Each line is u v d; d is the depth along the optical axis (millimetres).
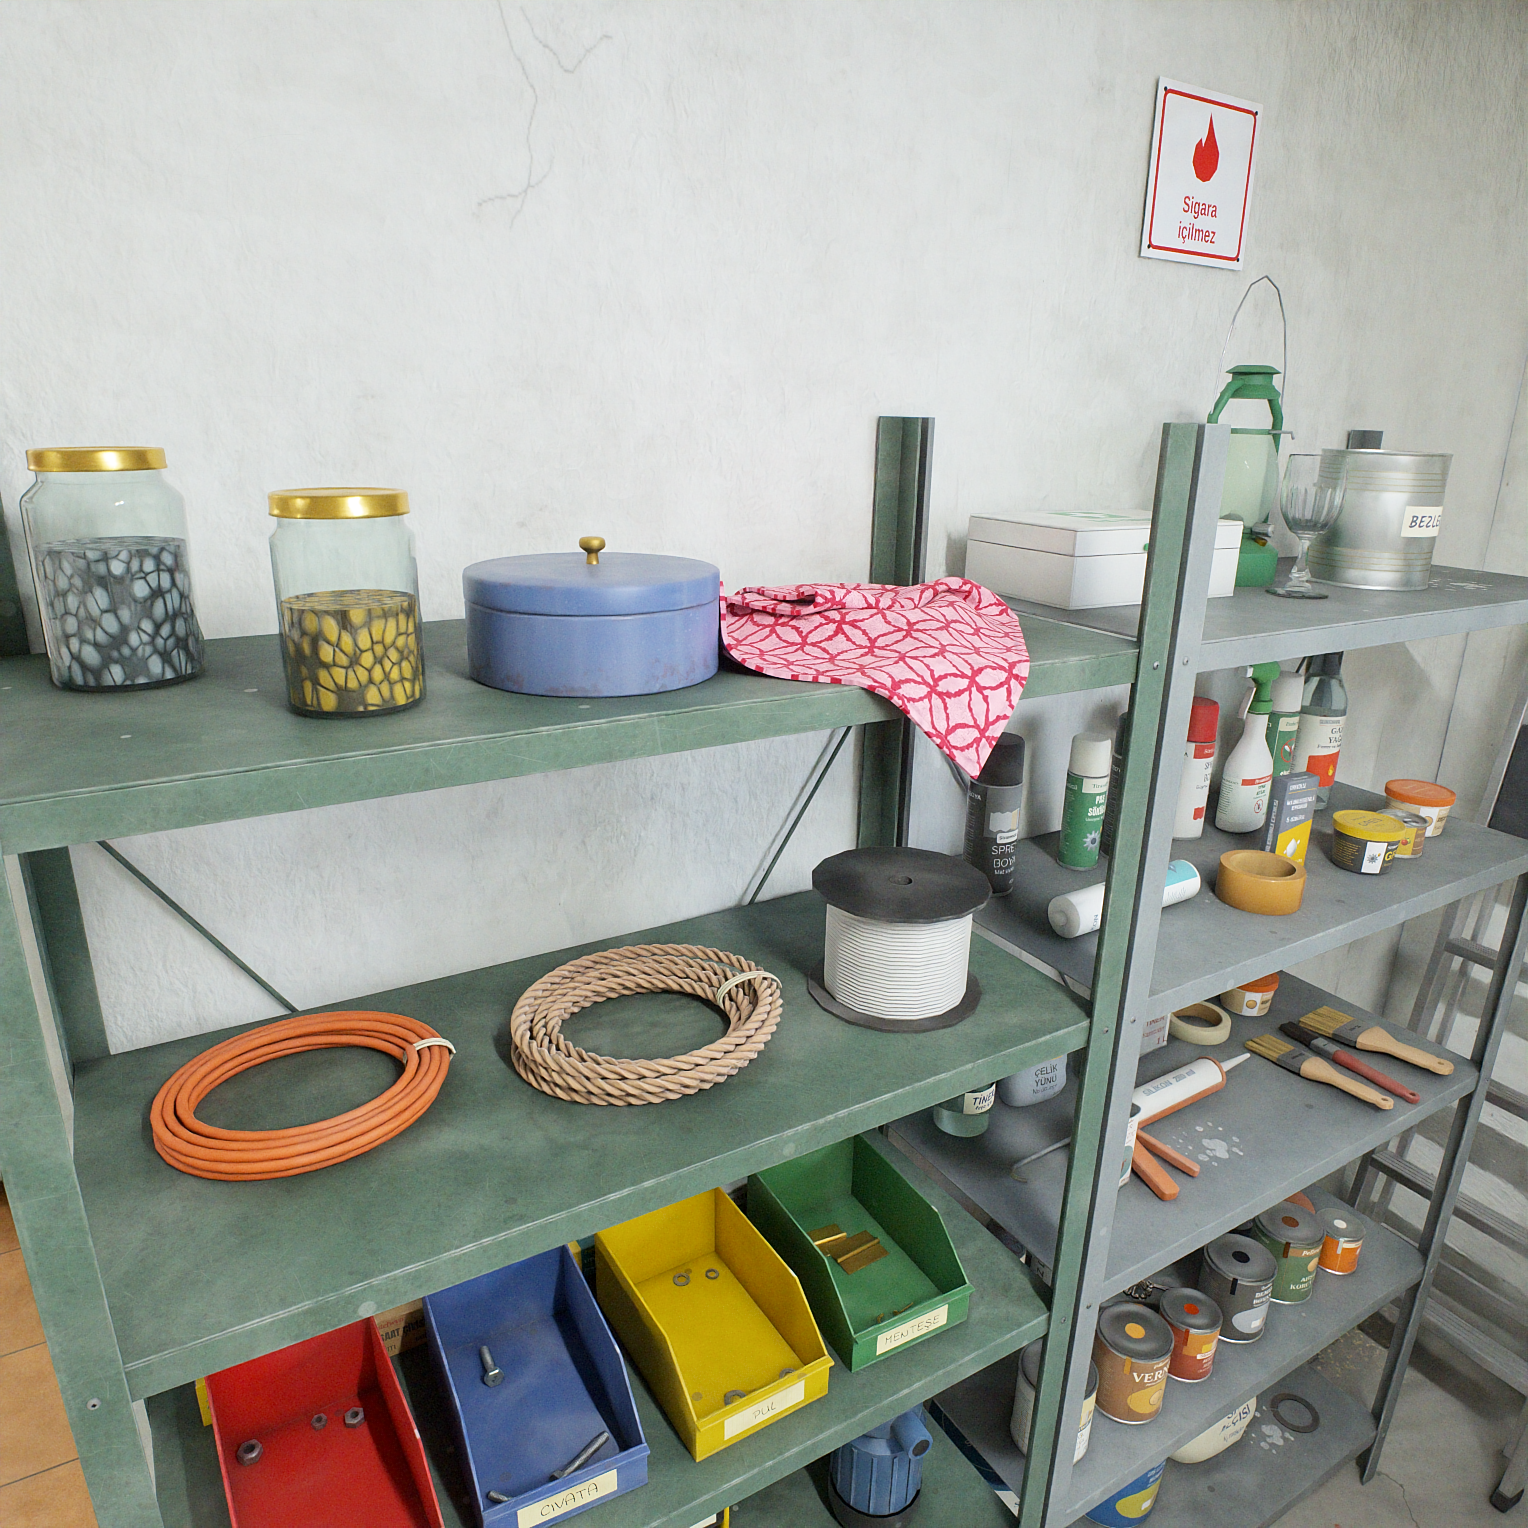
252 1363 978
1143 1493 1655
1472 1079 1610
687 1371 1087
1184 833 1508
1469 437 1836
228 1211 777
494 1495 945
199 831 960
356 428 934
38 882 894
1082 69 1213
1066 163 1238
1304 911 1297
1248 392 1270
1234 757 1524
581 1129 878
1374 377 1651
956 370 1242
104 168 791
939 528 1294
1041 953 1184
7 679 765
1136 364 1385
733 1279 1206
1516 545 1918
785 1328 1120
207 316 853
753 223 1066
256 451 899
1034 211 1234
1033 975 1137
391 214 901
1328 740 1596
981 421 1281
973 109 1156
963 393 1256
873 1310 1167
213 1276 717
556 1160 841
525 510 1031
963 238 1195
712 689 771
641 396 1058
